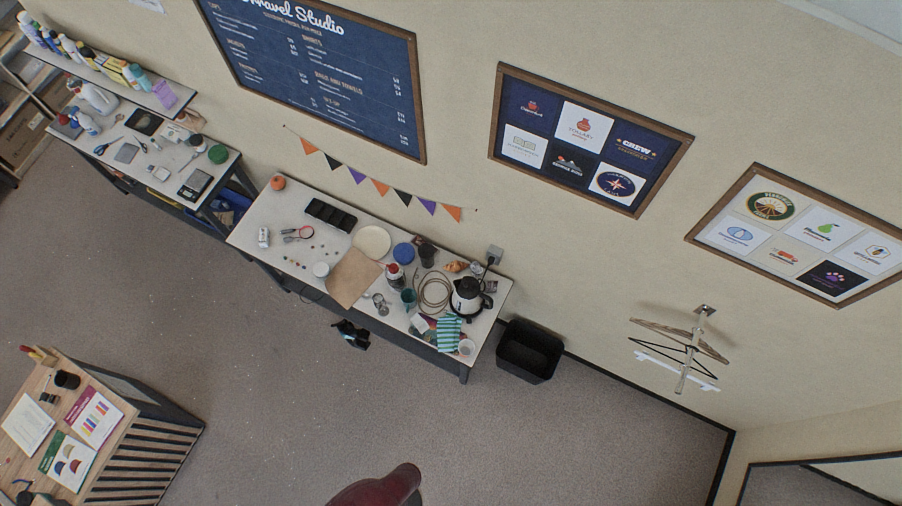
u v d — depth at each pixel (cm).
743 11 91.0
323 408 323.9
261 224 276.6
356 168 238.9
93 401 236.8
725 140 120.4
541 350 329.8
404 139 192.9
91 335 345.5
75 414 234.2
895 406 178.2
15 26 352.4
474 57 138.4
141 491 269.9
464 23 129.3
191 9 184.8
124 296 357.0
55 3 238.1
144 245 373.1
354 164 236.1
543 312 285.2
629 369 298.5
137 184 371.4
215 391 329.2
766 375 217.5
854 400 196.3
